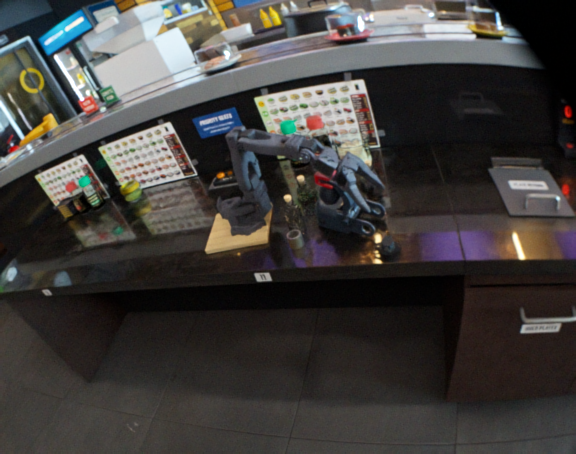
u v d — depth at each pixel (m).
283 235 0.877
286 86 0.947
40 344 2.375
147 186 1.415
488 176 0.705
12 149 3.525
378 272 0.711
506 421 0.913
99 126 1.240
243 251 0.898
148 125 1.206
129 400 1.731
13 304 1.543
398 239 0.712
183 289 1.860
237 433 1.393
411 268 0.669
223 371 1.625
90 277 1.126
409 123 0.880
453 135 0.838
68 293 1.191
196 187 1.241
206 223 1.053
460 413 1.033
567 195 0.537
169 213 1.189
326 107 0.946
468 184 0.720
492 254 0.572
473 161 0.764
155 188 1.381
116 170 1.397
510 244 0.562
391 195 0.812
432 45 0.650
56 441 1.733
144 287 1.023
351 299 1.523
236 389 1.534
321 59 0.826
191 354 1.770
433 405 1.108
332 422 1.257
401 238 0.710
